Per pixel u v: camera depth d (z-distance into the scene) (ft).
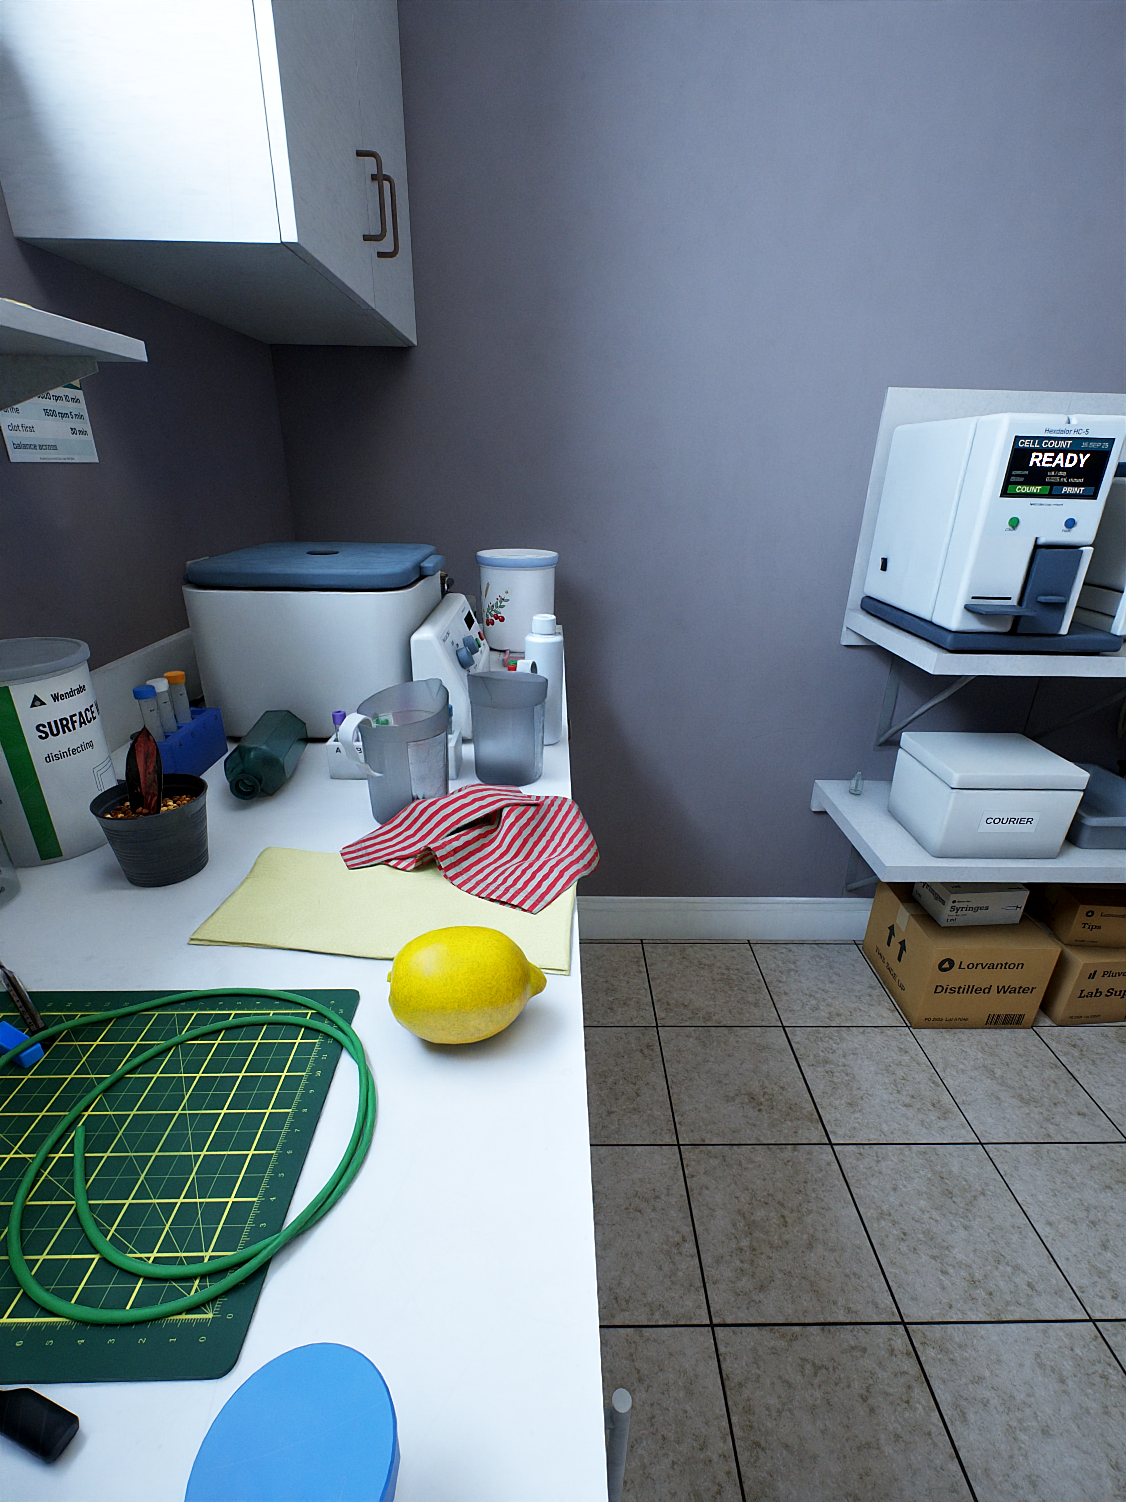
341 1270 1.018
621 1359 3.348
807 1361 3.353
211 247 2.392
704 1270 3.730
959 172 4.118
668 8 3.800
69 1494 0.789
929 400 4.581
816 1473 2.974
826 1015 5.502
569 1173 1.166
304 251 2.438
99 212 2.289
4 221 2.272
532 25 3.820
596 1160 4.314
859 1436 3.092
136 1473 0.808
